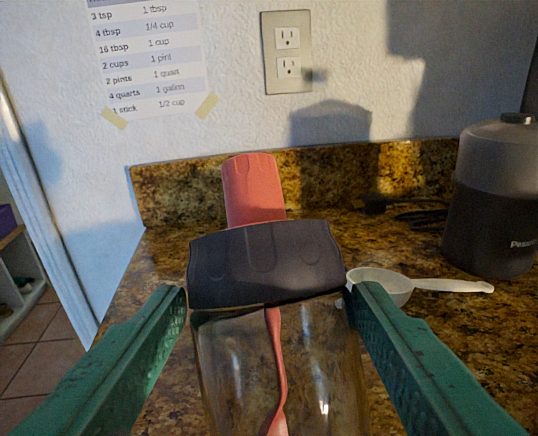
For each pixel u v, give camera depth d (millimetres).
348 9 411
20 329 1568
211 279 112
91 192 483
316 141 492
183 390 237
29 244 1743
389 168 506
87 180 473
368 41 434
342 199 521
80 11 373
